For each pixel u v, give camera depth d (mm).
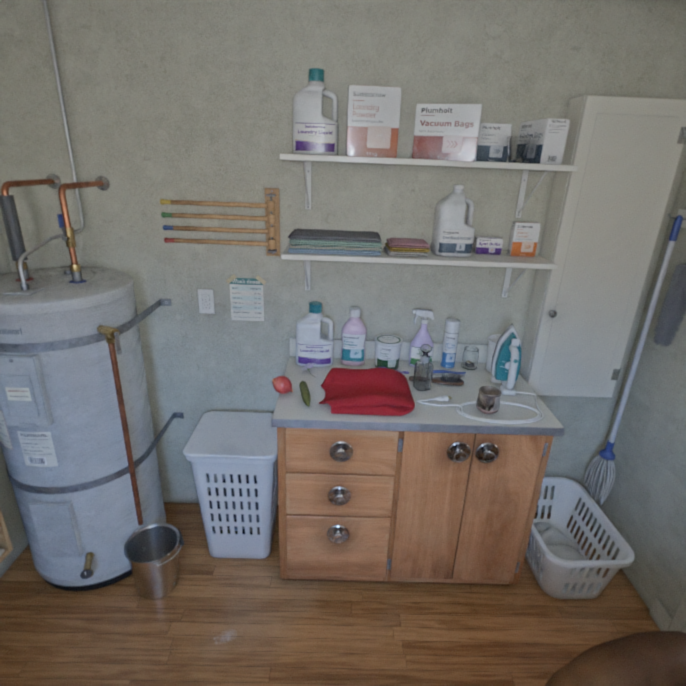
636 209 1787
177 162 1859
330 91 1654
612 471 2195
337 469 1742
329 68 1738
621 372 2214
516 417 1705
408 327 2125
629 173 1738
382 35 1699
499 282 2047
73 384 1635
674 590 1850
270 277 2036
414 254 1778
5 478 2027
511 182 1891
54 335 1552
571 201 1777
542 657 1777
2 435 1707
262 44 1709
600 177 1743
